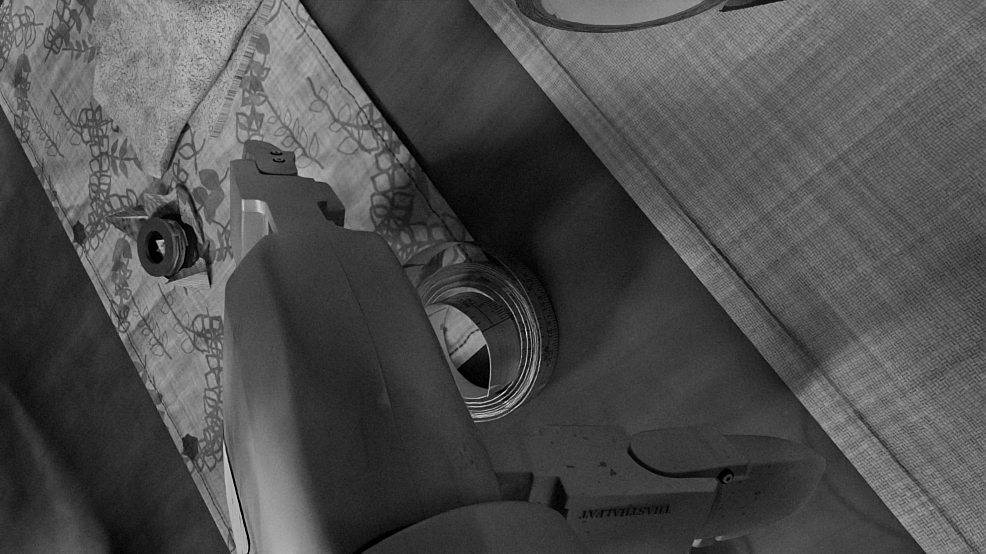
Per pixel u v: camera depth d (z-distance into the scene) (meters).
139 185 0.340
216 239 0.312
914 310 0.171
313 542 0.095
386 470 0.100
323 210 0.168
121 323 0.357
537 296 0.220
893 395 0.175
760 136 0.187
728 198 0.192
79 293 0.379
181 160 0.320
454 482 0.103
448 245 0.241
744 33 0.187
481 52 0.236
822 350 0.183
